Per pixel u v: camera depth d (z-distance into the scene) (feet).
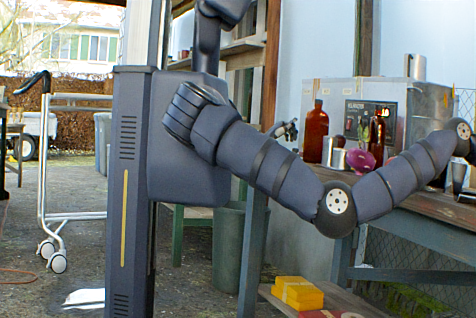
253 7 12.935
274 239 11.010
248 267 6.935
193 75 3.369
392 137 4.995
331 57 8.657
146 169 3.589
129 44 3.655
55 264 9.084
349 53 8.109
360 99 5.525
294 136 5.950
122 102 3.708
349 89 5.720
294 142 10.121
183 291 8.903
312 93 6.541
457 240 3.331
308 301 6.296
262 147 2.862
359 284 8.162
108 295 4.054
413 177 2.677
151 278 4.250
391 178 2.689
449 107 4.251
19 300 7.671
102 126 24.147
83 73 34.857
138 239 3.916
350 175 4.540
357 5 7.194
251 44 9.718
